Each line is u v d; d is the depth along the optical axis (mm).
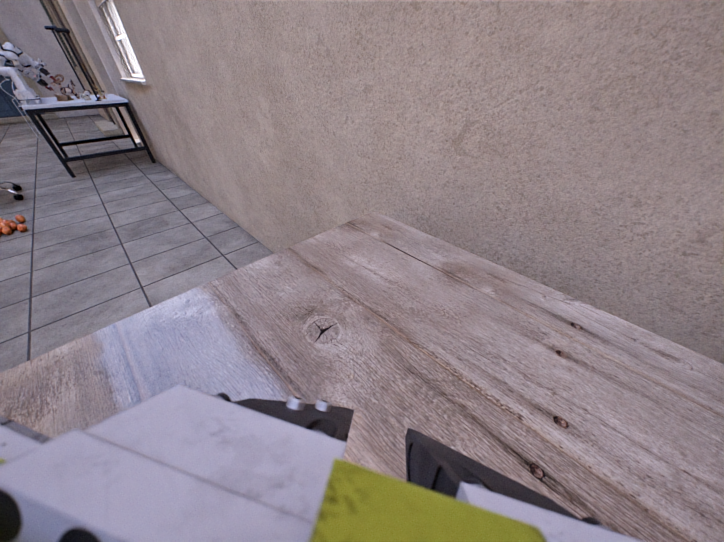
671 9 338
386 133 752
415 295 491
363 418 318
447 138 633
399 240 645
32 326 1356
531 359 385
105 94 3397
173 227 2205
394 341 408
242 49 1068
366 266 560
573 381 358
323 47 773
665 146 396
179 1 1260
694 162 382
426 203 763
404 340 410
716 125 354
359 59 706
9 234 2093
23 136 5071
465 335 418
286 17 822
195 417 51
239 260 1840
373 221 723
